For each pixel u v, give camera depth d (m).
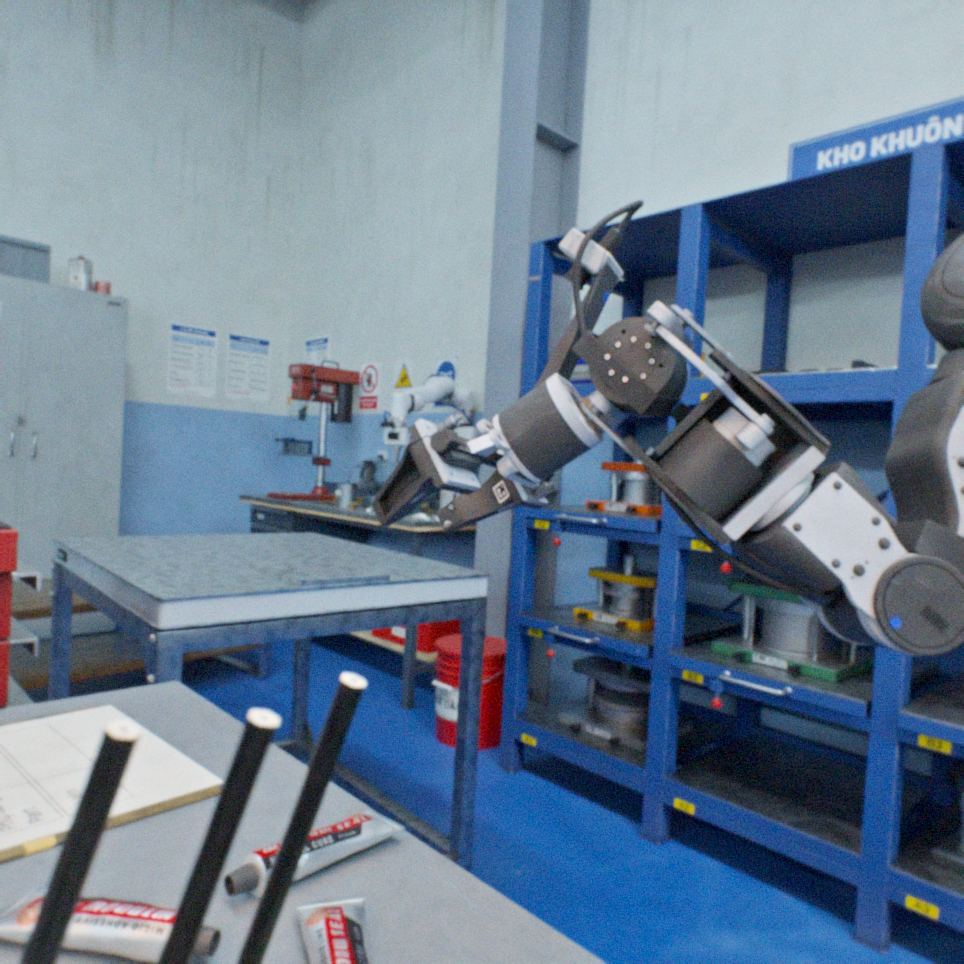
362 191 4.256
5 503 3.418
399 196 3.995
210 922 0.377
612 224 2.211
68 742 0.582
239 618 1.323
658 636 2.065
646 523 2.071
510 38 2.972
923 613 0.415
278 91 4.705
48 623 3.574
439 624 3.287
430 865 0.442
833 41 2.334
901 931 1.716
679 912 1.741
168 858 0.433
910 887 1.593
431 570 1.710
